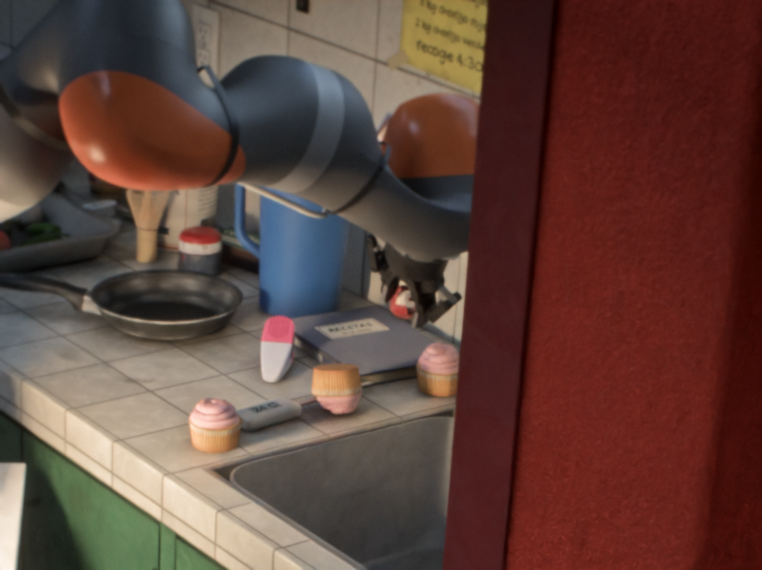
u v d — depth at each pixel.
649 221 0.842
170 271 2.975
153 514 2.510
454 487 0.978
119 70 2.030
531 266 0.902
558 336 0.901
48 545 2.801
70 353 2.789
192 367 2.770
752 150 0.794
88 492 2.681
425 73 2.814
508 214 0.903
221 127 2.090
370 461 2.636
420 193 2.288
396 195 2.242
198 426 2.524
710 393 0.839
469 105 2.297
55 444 2.665
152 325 2.806
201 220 3.150
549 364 0.910
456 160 2.282
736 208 0.805
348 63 2.939
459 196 2.283
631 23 0.823
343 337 2.846
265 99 2.132
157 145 2.046
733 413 0.846
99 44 2.041
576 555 0.926
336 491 2.620
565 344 0.899
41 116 2.146
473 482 0.966
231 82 2.143
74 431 2.617
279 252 2.902
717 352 0.831
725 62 0.789
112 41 2.038
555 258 0.891
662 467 0.870
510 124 0.889
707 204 0.815
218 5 3.154
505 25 0.876
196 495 2.429
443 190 2.283
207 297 2.959
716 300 0.823
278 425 2.619
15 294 2.974
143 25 2.048
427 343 2.845
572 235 0.879
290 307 2.932
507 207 0.903
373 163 2.217
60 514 2.754
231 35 3.146
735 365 0.835
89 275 3.058
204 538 2.430
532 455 0.933
